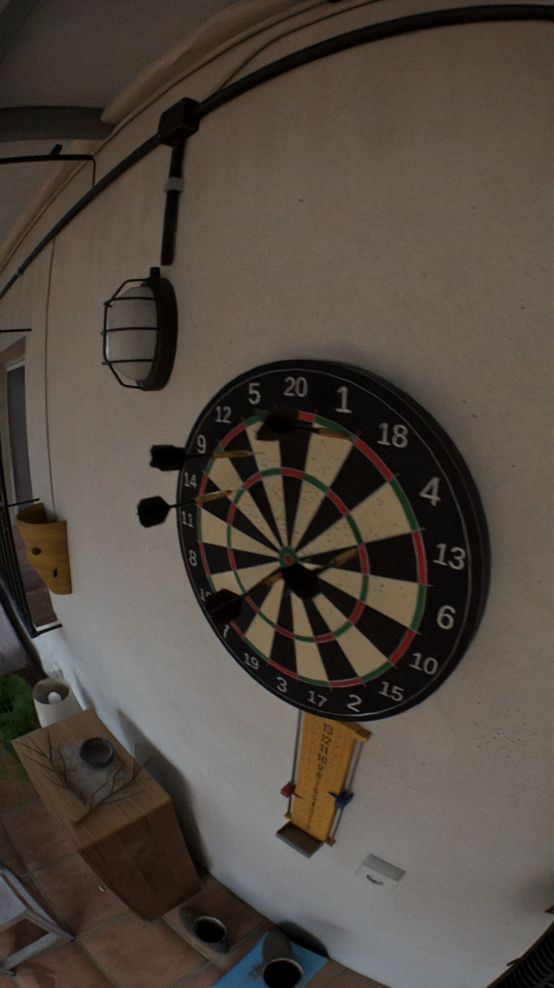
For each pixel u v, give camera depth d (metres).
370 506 0.386
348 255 0.377
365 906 0.594
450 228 0.296
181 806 1.139
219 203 0.478
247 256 0.469
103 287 0.743
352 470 0.392
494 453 0.329
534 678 0.329
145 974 0.679
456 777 0.406
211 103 0.408
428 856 0.453
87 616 1.197
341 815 0.572
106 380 0.786
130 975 0.655
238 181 0.445
